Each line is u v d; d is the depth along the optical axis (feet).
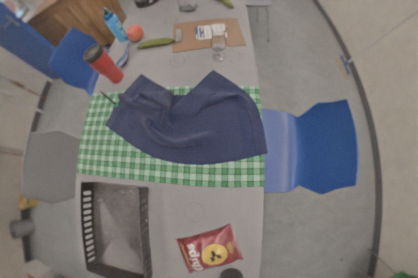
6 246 2.041
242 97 1.515
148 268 1.185
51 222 3.330
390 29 2.306
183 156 1.448
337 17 4.457
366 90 3.892
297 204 3.523
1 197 2.365
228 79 1.639
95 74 2.735
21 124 3.397
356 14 3.408
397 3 1.721
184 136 1.484
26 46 2.428
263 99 4.193
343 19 4.156
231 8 1.999
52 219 3.359
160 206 1.354
